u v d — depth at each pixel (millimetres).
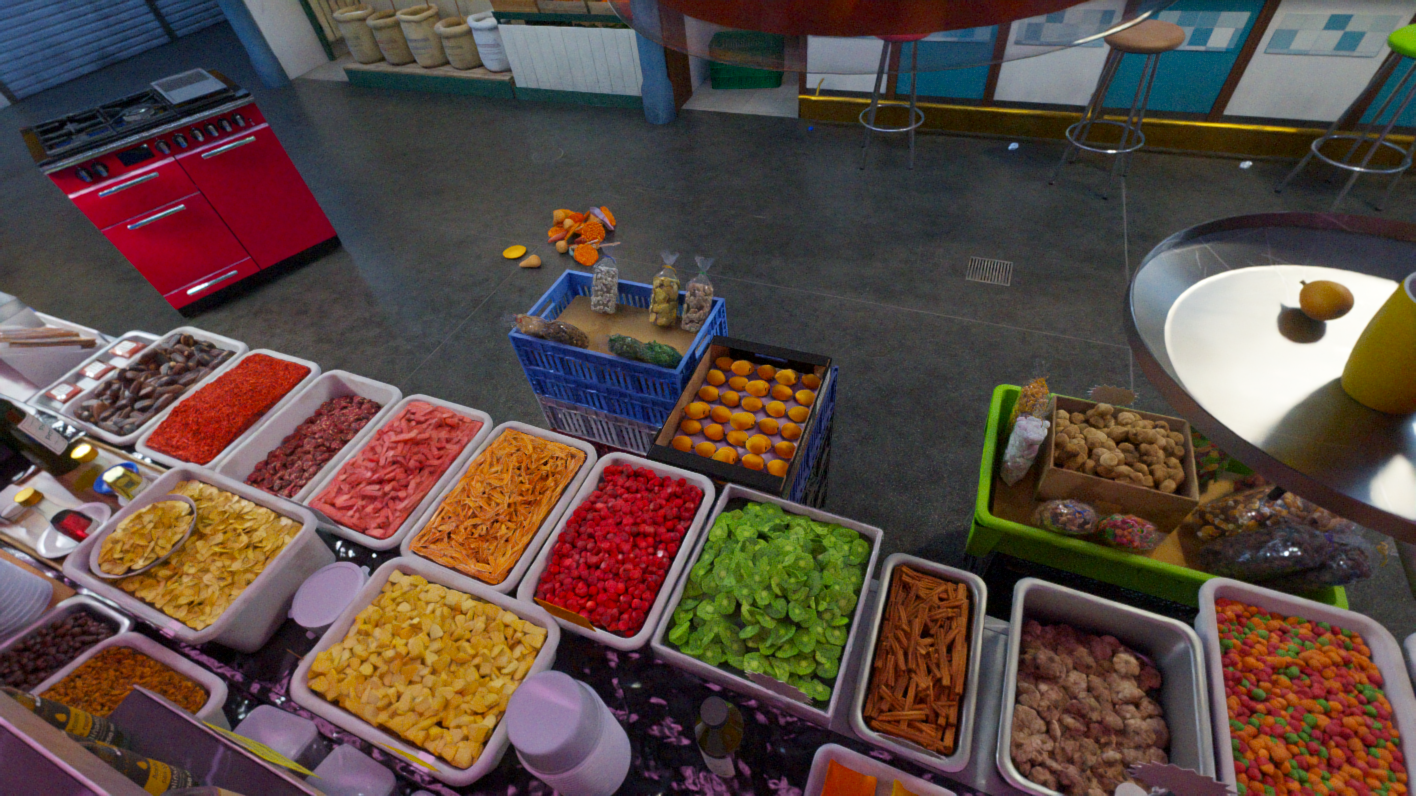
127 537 1087
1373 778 815
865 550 1065
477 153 4409
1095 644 986
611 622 1011
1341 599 1039
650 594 1040
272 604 1060
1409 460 515
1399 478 505
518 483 1209
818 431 1510
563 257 3398
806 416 1372
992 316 2760
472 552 1128
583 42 4468
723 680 955
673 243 3393
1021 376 2502
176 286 3159
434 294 3270
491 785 892
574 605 1033
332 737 906
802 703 919
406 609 995
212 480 1175
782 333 2810
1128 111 3576
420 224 3791
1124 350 2547
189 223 3074
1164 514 1199
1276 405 565
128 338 1831
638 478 1206
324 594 1054
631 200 3755
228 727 922
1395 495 495
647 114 4453
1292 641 938
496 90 5056
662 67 4231
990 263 3056
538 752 700
